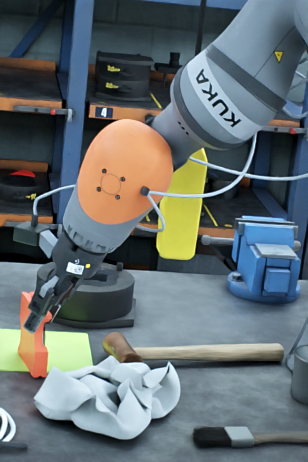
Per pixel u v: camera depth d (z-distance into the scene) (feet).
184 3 12.115
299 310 7.240
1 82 13.007
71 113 12.198
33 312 5.586
